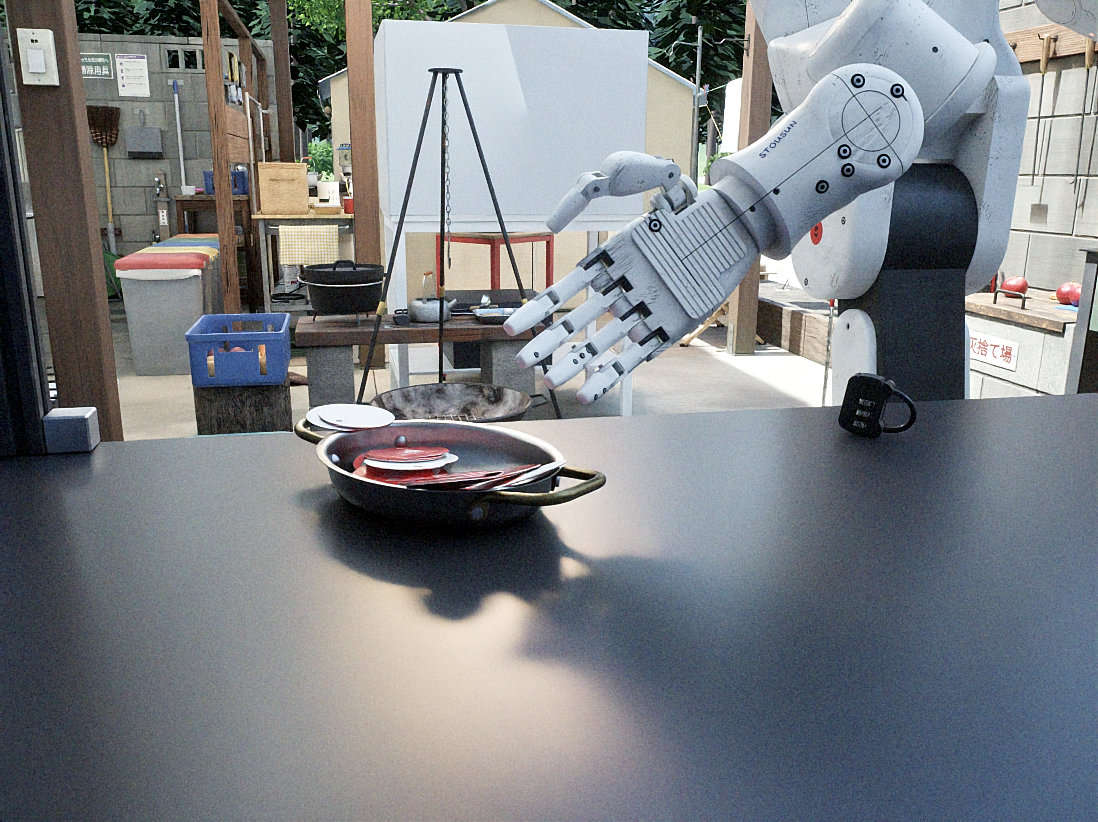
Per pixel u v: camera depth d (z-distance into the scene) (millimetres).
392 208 3295
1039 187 3250
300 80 44189
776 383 4422
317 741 328
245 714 344
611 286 589
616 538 511
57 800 296
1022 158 3324
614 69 3350
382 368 4656
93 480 597
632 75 3370
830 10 906
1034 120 3260
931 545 505
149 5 44932
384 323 3131
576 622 416
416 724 339
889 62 589
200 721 339
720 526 529
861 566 477
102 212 7007
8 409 635
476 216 3375
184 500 563
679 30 43263
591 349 583
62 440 649
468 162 3315
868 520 540
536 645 395
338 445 592
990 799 301
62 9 2137
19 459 638
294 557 482
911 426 740
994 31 973
